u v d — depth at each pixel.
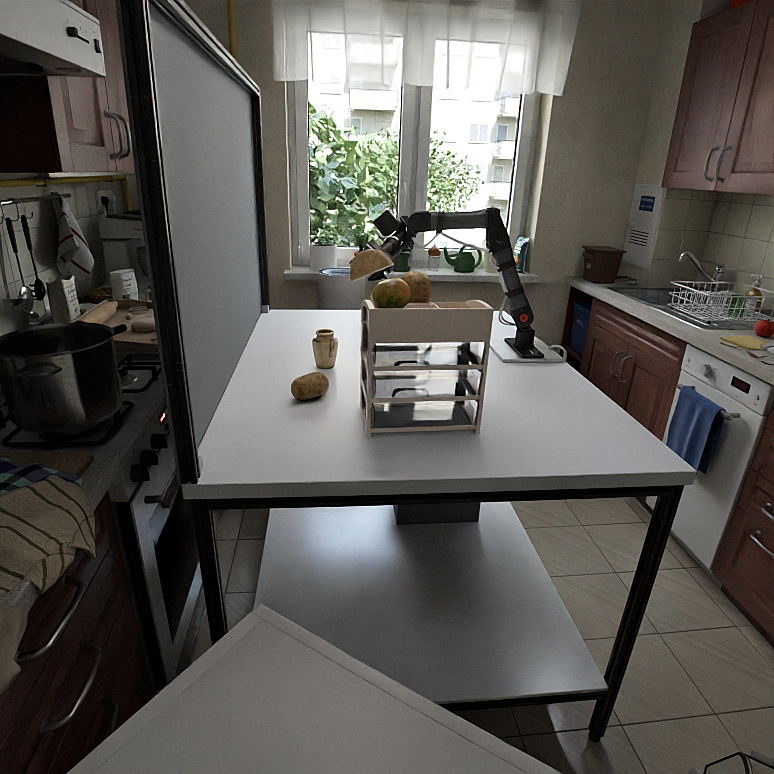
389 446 1.124
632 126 2.729
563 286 3.039
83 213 2.174
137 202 2.637
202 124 1.133
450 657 1.404
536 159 2.863
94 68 1.207
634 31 2.551
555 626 1.510
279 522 1.924
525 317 1.672
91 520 0.859
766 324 1.927
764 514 1.672
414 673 1.355
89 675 0.861
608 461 1.091
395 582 1.660
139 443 1.147
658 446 1.158
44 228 1.865
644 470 1.061
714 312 2.224
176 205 0.944
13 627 0.644
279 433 1.164
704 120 2.249
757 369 1.651
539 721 1.471
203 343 1.147
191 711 0.688
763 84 1.924
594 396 1.414
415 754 0.646
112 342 1.118
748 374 1.721
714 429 1.840
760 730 1.445
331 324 1.988
